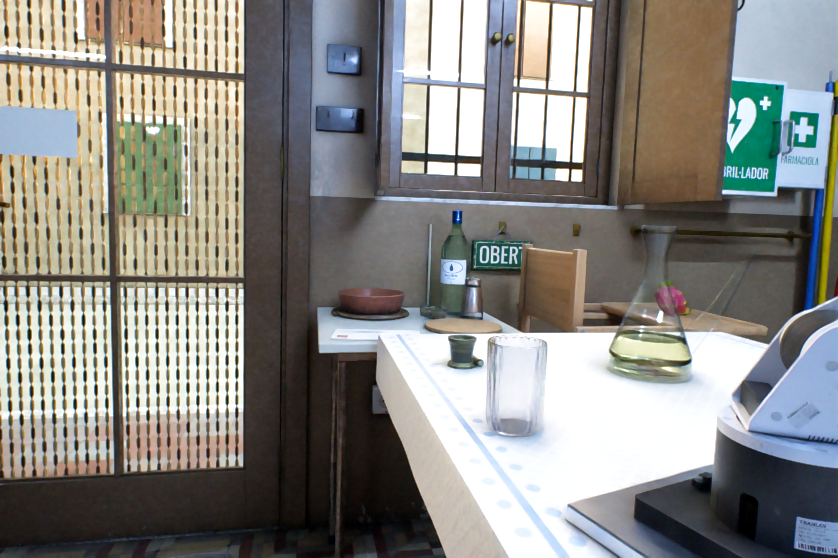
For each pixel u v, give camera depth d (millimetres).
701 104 1494
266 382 1677
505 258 1763
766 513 345
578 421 645
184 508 1668
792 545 337
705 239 1917
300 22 1579
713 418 670
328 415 1724
